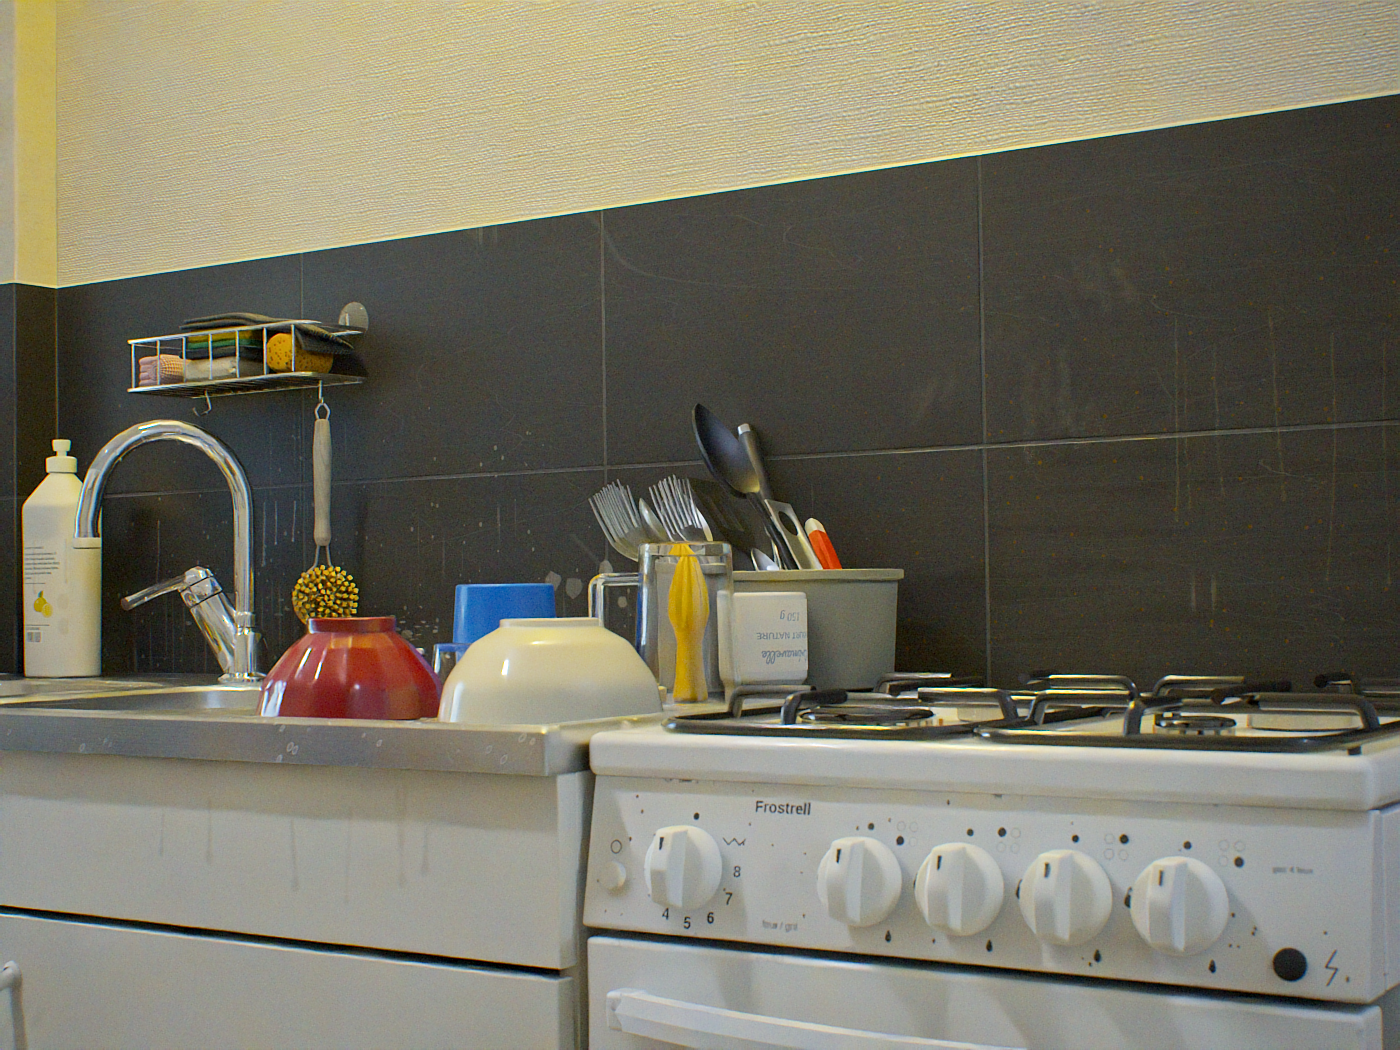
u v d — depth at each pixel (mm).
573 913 1308
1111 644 1693
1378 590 1572
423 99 2141
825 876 1167
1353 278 1587
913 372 1801
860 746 1201
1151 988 1106
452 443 2097
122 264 2399
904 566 1802
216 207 2312
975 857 1137
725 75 1929
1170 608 1665
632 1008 1248
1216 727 1190
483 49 2096
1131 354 1688
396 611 2136
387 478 2147
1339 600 1589
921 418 1796
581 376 2006
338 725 1385
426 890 1358
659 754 1280
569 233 2017
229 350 2152
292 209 2245
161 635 2336
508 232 2061
